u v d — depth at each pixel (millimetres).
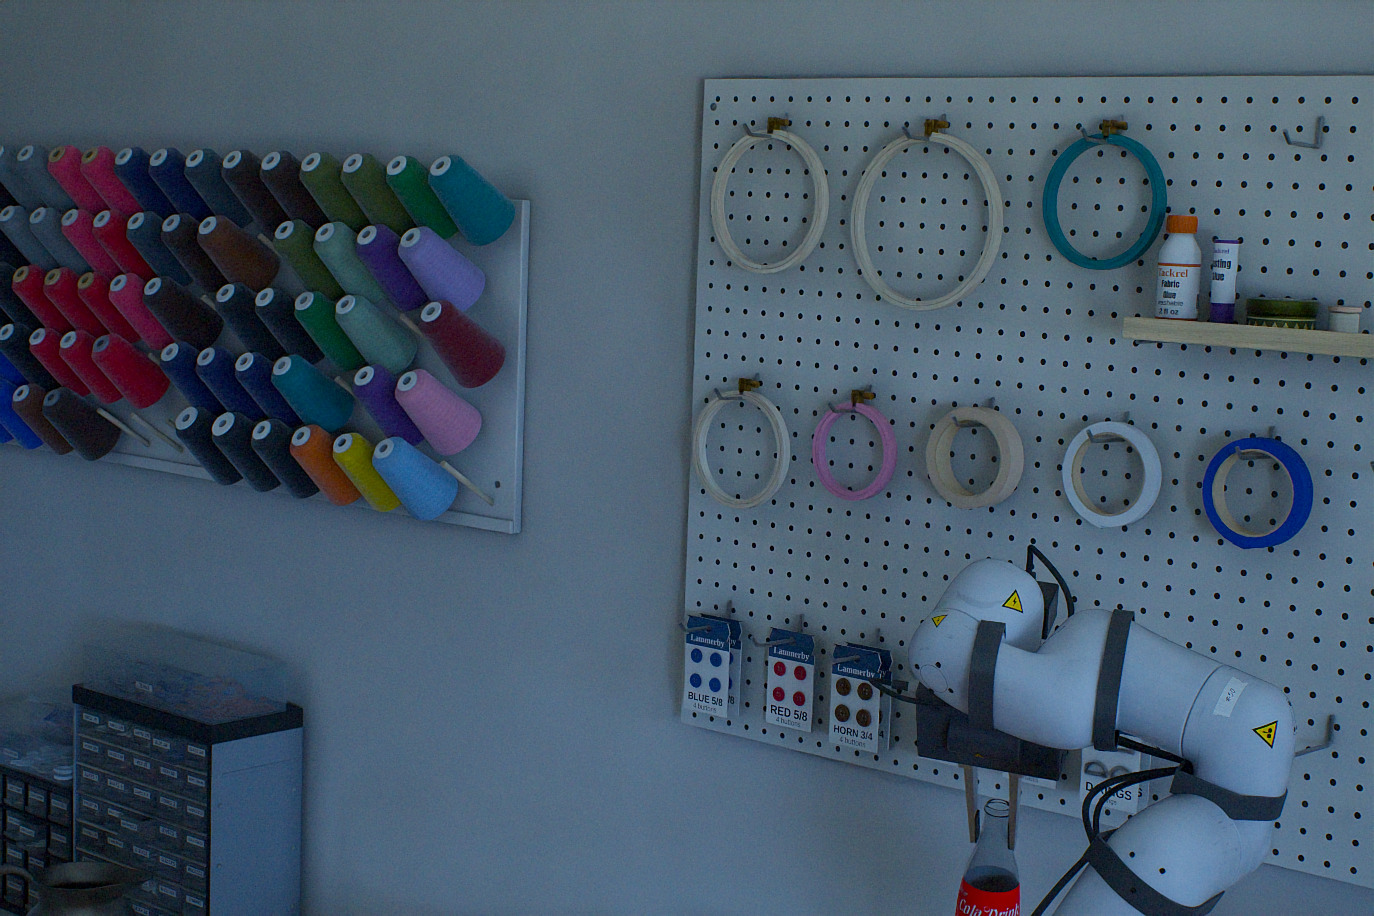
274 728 3000
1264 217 2056
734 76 2489
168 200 3063
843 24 2387
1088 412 2191
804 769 2488
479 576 2810
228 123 3077
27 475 3454
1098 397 2182
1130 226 2147
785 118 2406
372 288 2807
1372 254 1991
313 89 2956
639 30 2577
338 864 3026
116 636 3328
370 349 2782
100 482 3329
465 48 2765
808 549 2429
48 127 3357
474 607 2819
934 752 1921
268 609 3089
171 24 3146
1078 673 1722
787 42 2438
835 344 2387
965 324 2278
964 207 2269
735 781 2556
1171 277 2054
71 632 3404
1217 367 2097
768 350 2447
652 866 2649
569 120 2658
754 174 2444
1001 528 2265
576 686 2711
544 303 2704
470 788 2846
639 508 2625
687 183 2544
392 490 2758
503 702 2796
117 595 3320
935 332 2302
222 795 2947
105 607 3342
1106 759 2160
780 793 2513
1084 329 2188
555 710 2737
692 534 2536
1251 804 1682
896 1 2341
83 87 3292
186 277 3066
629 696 2655
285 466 2892
